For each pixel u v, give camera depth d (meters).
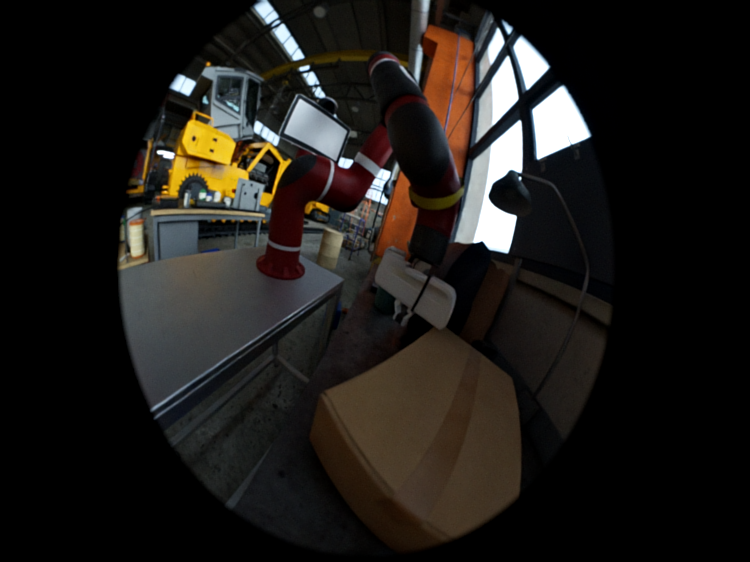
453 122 1.174
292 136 0.332
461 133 1.185
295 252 0.473
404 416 0.089
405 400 0.105
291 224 0.416
